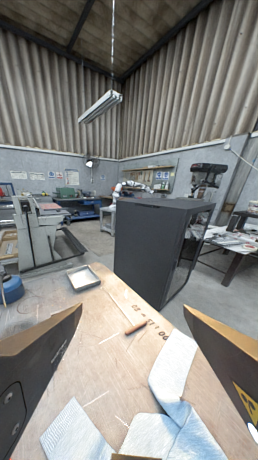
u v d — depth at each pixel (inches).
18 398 2.05
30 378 2.26
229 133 88.49
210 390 11.08
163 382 11.33
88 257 84.56
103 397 10.58
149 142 134.97
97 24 93.92
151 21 91.55
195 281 65.69
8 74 103.24
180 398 10.63
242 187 86.79
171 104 112.30
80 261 80.02
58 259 69.45
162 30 96.78
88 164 149.09
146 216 38.92
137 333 15.19
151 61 117.19
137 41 104.27
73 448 8.45
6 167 121.96
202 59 89.91
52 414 9.74
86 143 149.14
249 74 76.52
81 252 72.90
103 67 130.18
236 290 60.63
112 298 19.54
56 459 8.11
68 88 123.99
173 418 9.38
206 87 91.68
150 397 10.64
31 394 2.26
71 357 12.95
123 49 111.48
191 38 92.84
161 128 123.93
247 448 8.66
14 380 2.00
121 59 119.81
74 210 156.77
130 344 14.13
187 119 104.19
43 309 17.77
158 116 122.00
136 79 130.88
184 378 11.67
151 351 13.58
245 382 2.08
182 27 95.30
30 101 115.52
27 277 64.89
